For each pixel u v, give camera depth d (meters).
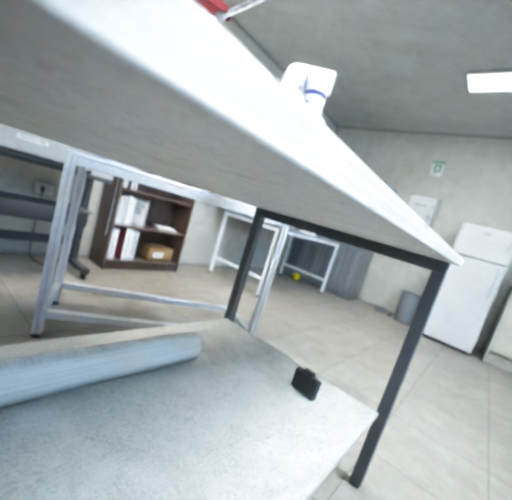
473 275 3.454
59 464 0.561
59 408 0.684
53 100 0.174
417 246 0.566
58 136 0.528
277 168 0.177
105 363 0.777
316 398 1.048
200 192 1.523
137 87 0.099
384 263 4.685
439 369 2.690
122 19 0.074
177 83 0.090
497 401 2.354
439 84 3.192
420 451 1.434
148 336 1.123
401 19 2.476
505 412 2.190
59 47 0.084
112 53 0.077
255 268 4.816
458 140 4.192
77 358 0.736
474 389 2.460
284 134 0.133
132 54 0.078
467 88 3.116
